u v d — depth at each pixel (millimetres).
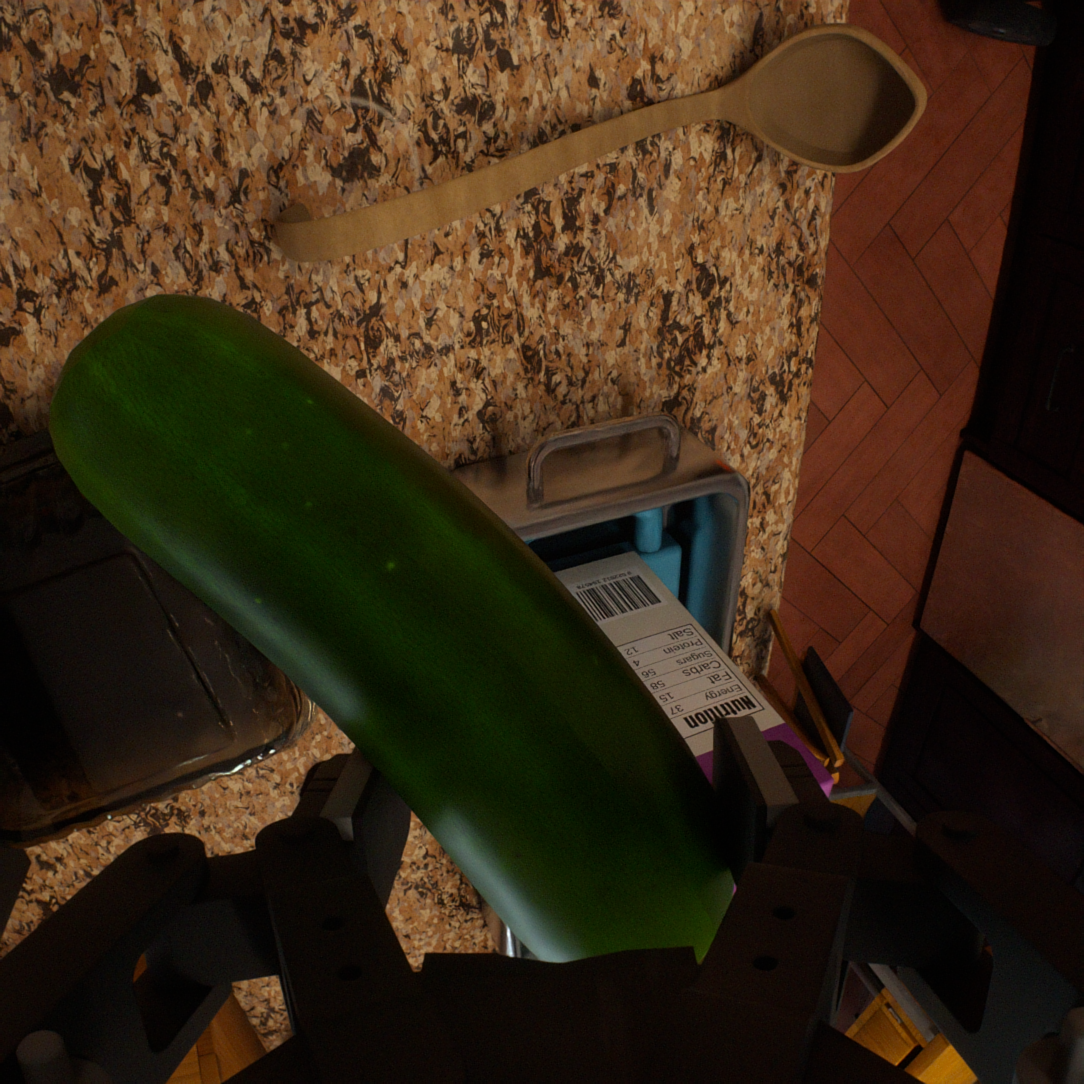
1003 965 88
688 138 437
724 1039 66
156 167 347
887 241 1695
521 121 400
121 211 350
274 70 346
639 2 390
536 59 387
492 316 445
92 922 94
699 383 518
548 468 471
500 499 446
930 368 1926
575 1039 78
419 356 440
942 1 1463
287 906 91
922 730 2415
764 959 80
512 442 488
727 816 146
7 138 316
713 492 462
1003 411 1903
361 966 81
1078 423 1709
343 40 351
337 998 76
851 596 2223
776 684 2280
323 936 86
